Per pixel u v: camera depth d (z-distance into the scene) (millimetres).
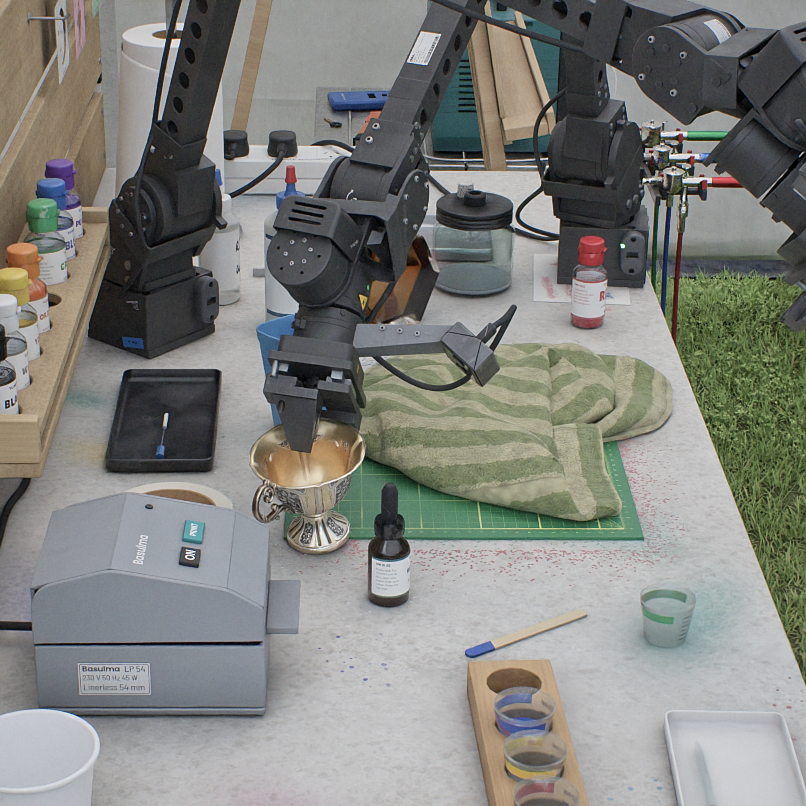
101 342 2010
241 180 2429
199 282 1994
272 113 3990
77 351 1684
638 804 1314
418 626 1516
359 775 1338
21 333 1584
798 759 1364
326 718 1400
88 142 2349
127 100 2195
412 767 1348
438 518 1671
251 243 2283
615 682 1449
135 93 2185
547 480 1664
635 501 1711
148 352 1968
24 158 1881
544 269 2220
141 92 2180
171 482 1676
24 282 1576
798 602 3051
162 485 1671
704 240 4134
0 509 1678
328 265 1580
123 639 1367
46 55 2017
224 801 1309
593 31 1491
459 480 1695
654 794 1324
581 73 2048
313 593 1559
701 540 1649
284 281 1585
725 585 1581
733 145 1420
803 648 2933
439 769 1346
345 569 1594
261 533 1452
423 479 1714
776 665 1474
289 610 1418
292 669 1457
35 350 1600
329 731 1385
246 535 1436
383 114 1700
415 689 1436
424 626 1516
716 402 3722
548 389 1823
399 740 1377
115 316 1982
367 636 1501
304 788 1324
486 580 1582
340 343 1603
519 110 2680
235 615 1361
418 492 1714
